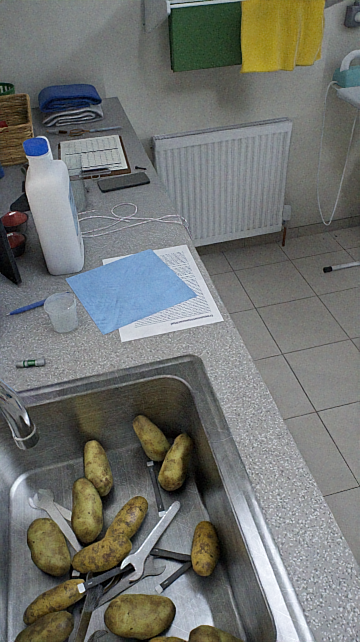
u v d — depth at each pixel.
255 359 2.125
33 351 0.930
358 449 1.762
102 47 1.960
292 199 2.666
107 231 1.250
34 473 0.922
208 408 0.803
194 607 0.735
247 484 0.695
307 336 2.216
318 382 2.008
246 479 0.701
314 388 1.985
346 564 0.610
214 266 2.667
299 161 2.524
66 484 0.901
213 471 0.754
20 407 0.486
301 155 2.504
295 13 1.724
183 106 2.193
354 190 2.731
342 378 2.018
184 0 1.641
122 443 0.946
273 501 0.678
